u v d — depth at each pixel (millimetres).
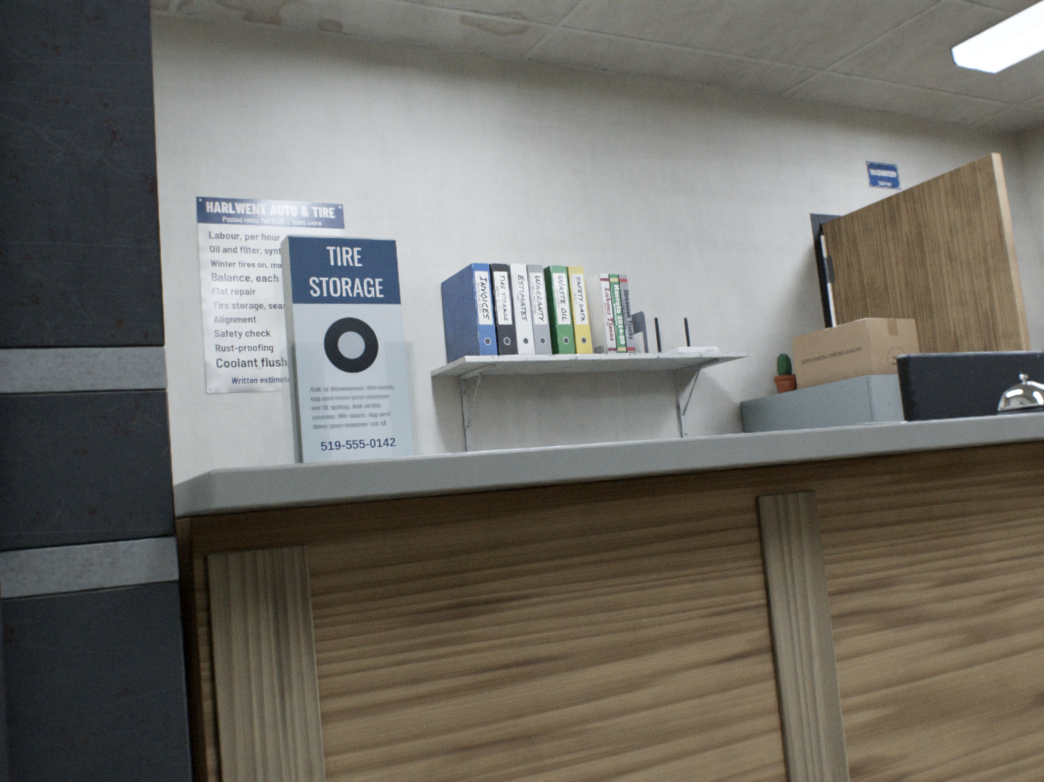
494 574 871
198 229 2937
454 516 862
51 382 688
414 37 3305
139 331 721
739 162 3971
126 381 712
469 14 3179
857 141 4312
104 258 717
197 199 2948
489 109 3467
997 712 1138
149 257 732
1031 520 1214
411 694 821
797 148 4134
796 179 4104
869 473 1097
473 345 3049
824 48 3685
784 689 991
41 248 698
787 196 4066
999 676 1148
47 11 723
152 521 706
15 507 666
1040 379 1674
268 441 2942
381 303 889
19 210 695
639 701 919
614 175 3674
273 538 788
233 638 757
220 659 750
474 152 3414
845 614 1051
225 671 750
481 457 772
